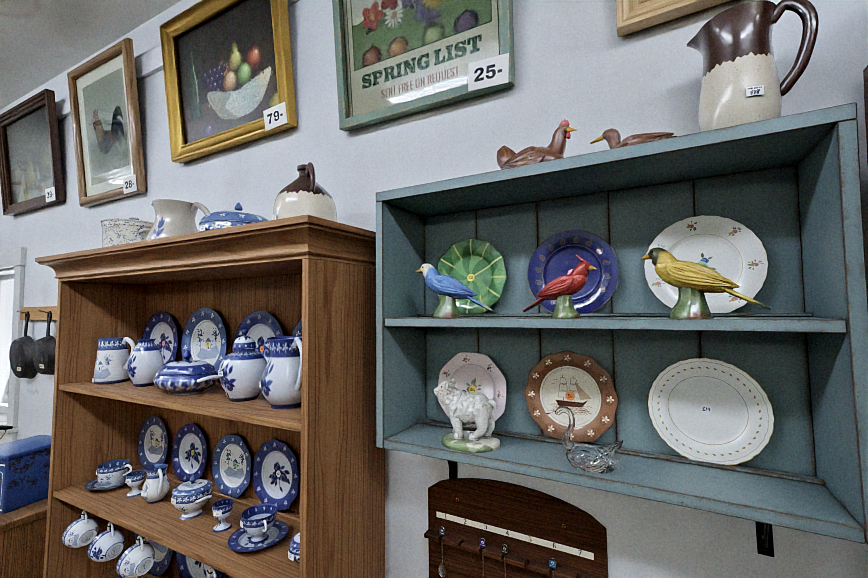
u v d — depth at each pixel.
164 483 1.295
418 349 1.016
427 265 0.867
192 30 1.523
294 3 1.343
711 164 0.701
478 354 0.954
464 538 0.962
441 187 0.832
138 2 1.671
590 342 0.852
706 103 0.673
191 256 1.056
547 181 0.779
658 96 0.823
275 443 1.236
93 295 1.498
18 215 2.367
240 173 1.446
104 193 1.826
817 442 0.669
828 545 0.681
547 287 0.743
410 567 1.053
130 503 1.284
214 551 1.019
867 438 0.524
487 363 0.940
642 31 0.842
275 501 1.213
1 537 1.435
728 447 0.716
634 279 0.818
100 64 1.809
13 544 1.459
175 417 1.516
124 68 1.694
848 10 0.695
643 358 0.805
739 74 0.636
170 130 1.577
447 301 0.846
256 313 1.297
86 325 1.477
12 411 2.249
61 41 1.913
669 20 0.812
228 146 1.449
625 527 0.821
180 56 1.565
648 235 0.809
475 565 0.955
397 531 1.076
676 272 0.637
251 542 1.040
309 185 1.016
